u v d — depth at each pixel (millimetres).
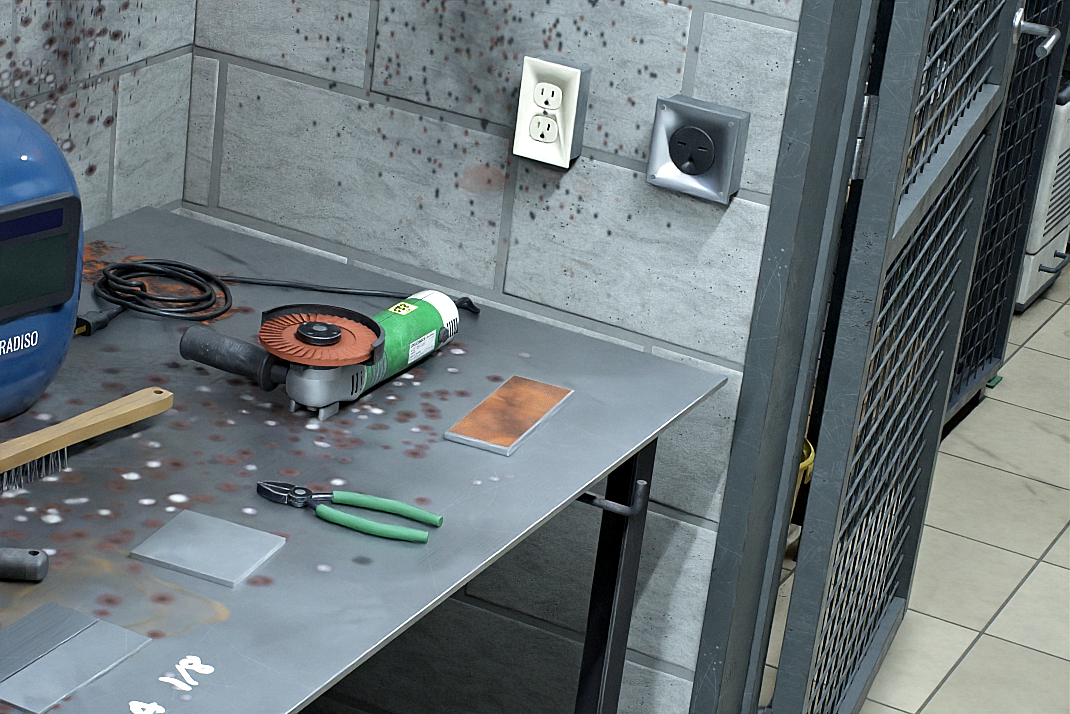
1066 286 5776
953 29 3261
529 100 2884
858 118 2920
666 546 3026
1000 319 4996
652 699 3098
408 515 2335
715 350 2920
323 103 3064
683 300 2920
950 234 3693
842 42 2792
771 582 3074
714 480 2970
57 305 2394
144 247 2904
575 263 2970
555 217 2965
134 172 3086
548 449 2519
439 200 3030
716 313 2906
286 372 2524
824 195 2883
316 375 2490
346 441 2479
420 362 2685
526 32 2912
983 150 3840
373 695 3289
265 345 2472
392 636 2138
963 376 4836
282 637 2107
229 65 3110
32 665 2010
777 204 2828
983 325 5009
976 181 3859
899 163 2937
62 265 2367
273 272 2879
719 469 2963
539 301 3007
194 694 2007
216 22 3099
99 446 2404
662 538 3026
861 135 2932
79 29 2900
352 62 3029
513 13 2913
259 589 2180
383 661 3265
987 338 5013
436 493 2396
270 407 2532
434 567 2256
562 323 3003
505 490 2420
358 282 2881
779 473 3020
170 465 2382
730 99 2823
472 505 2381
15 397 2401
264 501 2338
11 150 2337
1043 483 4733
